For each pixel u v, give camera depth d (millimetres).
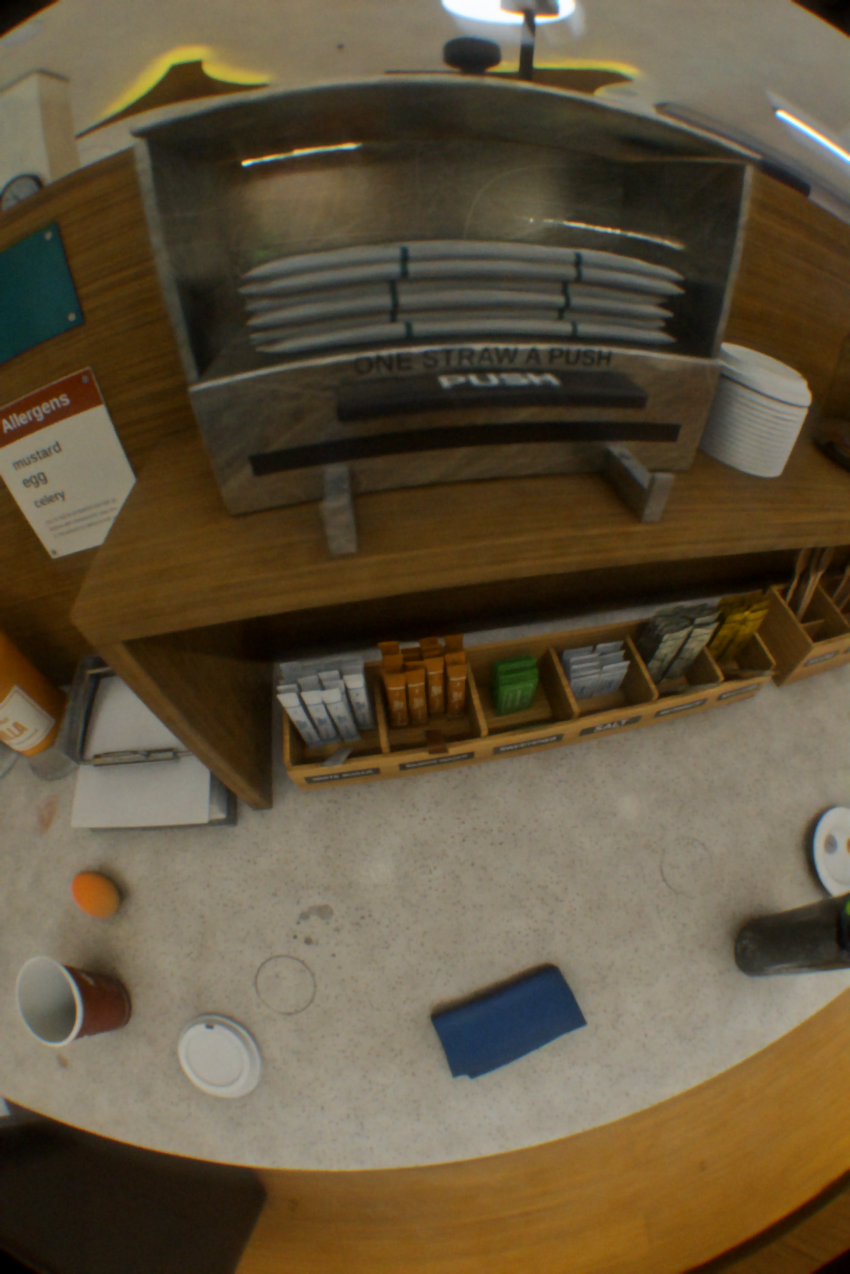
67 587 390
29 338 201
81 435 277
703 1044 243
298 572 192
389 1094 245
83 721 397
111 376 252
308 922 343
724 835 367
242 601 199
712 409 238
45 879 343
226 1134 207
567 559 213
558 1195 530
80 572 381
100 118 1175
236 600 197
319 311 158
